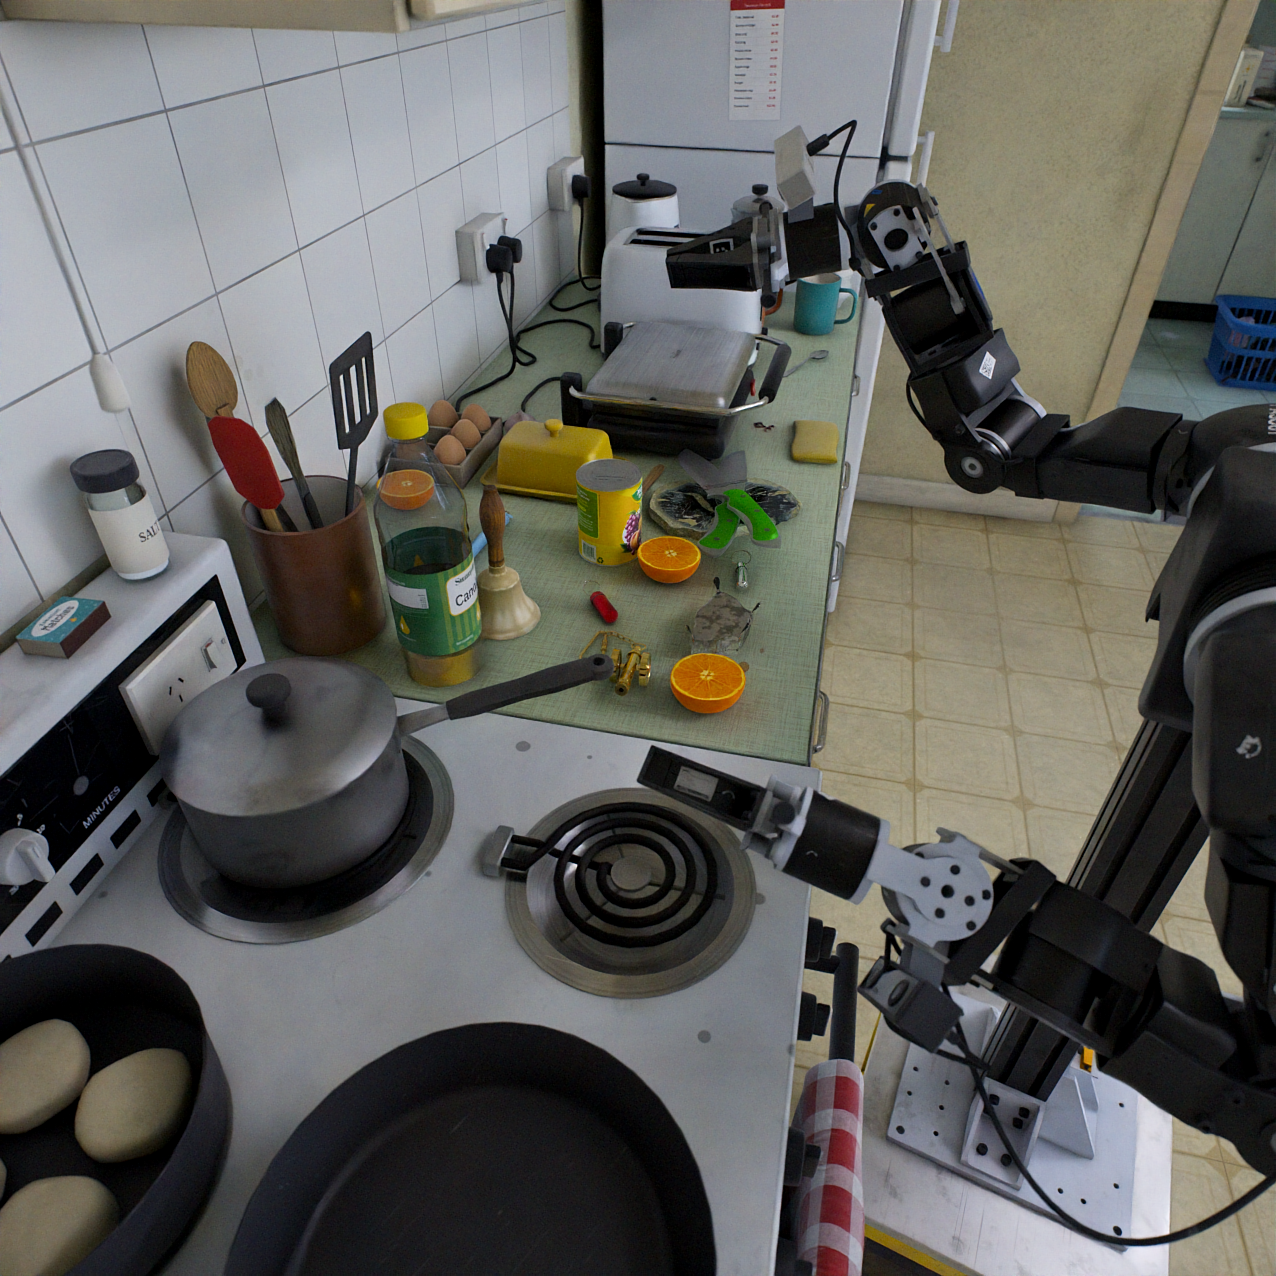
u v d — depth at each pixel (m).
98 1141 0.523
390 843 0.726
